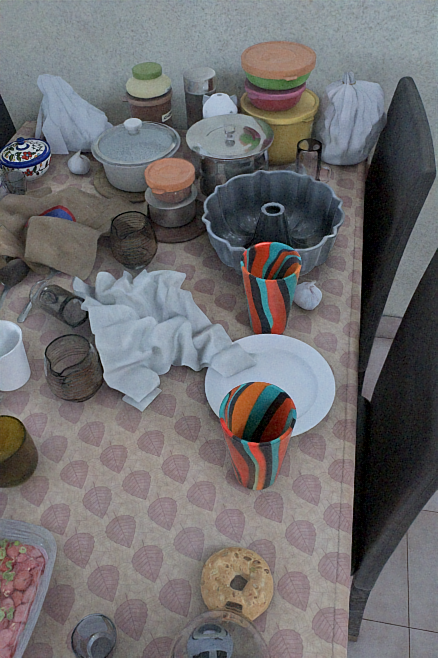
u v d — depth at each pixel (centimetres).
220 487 79.0
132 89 129.6
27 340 99.0
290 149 128.4
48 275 110.4
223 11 129.4
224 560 69.6
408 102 117.1
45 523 76.4
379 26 125.3
